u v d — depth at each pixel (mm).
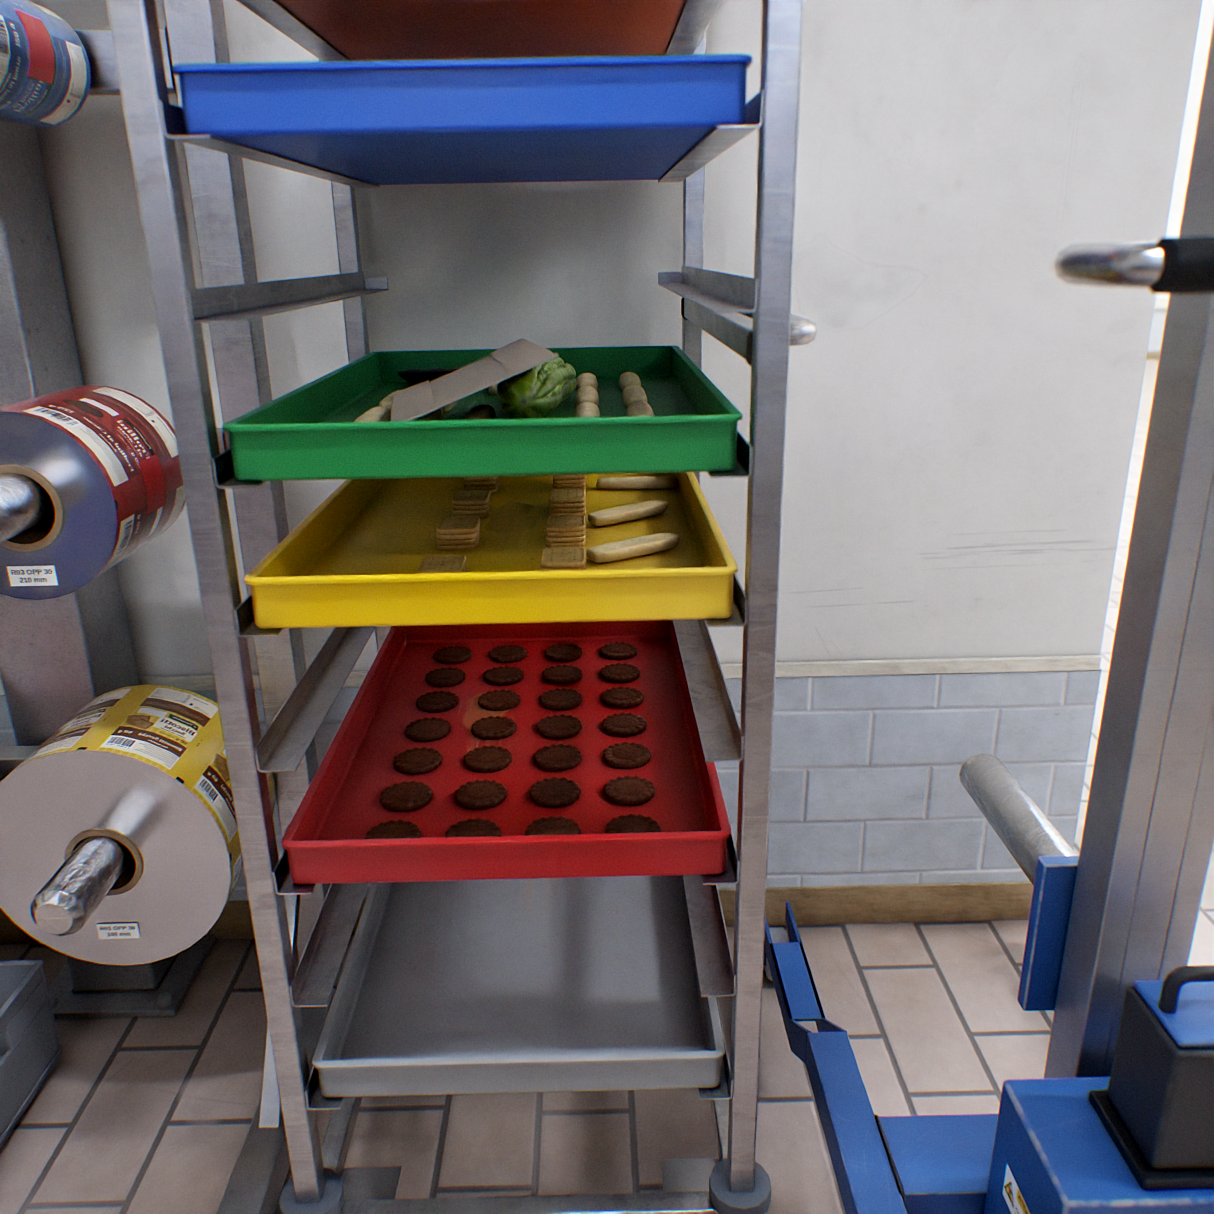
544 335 1407
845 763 1630
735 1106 1004
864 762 1629
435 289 1385
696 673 1059
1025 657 1573
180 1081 1428
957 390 1440
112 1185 1270
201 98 711
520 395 904
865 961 1640
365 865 921
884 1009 1536
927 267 1385
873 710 1599
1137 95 1317
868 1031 1494
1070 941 1019
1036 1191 912
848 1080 1178
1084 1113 943
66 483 1044
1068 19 1287
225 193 1152
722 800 969
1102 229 1371
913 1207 1042
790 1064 1436
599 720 1229
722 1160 1078
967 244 1375
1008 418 1455
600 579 833
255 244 1363
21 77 980
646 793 1047
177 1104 1389
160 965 1606
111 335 1399
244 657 850
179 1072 1443
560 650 1425
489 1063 993
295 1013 969
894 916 1726
